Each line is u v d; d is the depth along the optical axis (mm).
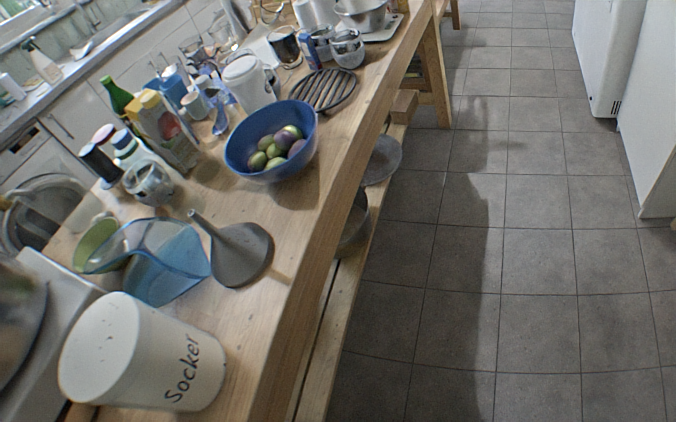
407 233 1397
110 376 176
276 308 393
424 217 1458
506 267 1271
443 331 1083
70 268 379
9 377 175
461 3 3138
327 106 702
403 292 1197
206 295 392
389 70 850
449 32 2706
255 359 334
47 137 858
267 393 322
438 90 1691
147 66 1413
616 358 971
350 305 941
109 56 1165
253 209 520
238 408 282
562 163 1662
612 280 1198
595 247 1313
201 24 1805
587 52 1991
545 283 1212
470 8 3042
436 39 1485
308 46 779
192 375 260
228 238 408
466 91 2118
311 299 512
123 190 516
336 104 710
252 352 340
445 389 926
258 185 561
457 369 980
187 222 489
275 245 470
